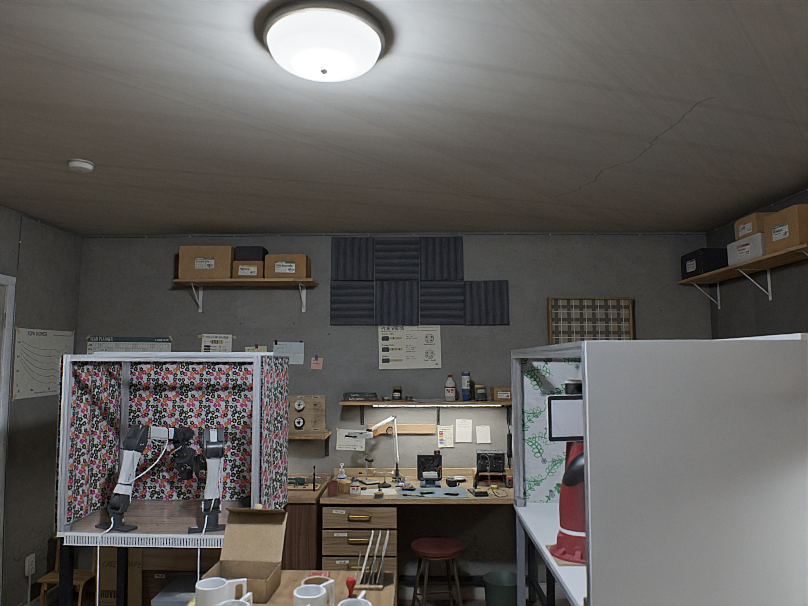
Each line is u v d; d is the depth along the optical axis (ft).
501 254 12.733
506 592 10.567
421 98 6.228
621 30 4.888
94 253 12.868
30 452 11.010
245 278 12.048
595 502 4.821
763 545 4.734
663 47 5.146
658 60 5.378
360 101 6.297
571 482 6.199
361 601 4.630
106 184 9.166
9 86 5.791
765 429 4.831
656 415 4.877
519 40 5.070
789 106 6.300
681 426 4.860
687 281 12.107
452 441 12.321
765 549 4.730
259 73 5.652
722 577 4.720
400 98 6.227
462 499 10.235
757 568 4.716
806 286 9.368
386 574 6.051
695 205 10.496
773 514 4.757
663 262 12.665
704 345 4.922
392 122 6.864
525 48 5.203
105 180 8.961
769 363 4.887
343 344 12.580
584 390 5.019
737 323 11.465
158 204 10.390
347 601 4.616
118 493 8.371
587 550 4.882
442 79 5.799
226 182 9.143
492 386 12.442
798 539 4.728
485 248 12.752
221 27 4.842
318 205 10.545
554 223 11.949
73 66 5.431
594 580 4.756
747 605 4.688
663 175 8.794
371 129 7.072
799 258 9.308
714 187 9.380
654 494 4.810
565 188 9.505
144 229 12.363
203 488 10.038
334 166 8.424
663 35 4.950
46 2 4.417
